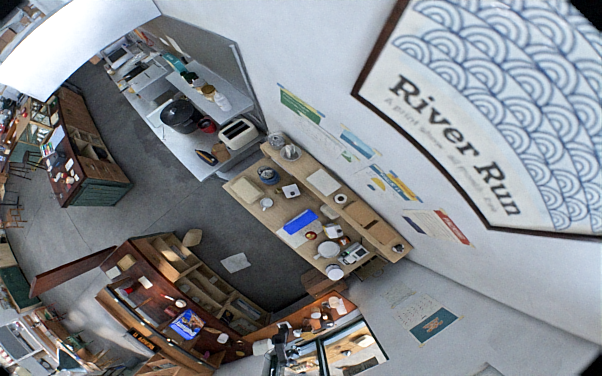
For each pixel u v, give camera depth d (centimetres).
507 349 33.6
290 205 160.3
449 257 83.8
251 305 230.0
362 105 46.4
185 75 97.2
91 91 267.2
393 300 129.8
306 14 26.4
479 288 76.5
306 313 148.7
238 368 128.6
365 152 68.6
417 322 92.3
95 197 195.9
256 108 113.1
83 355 192.4
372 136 56.4
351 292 180.7
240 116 165.7
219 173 222.7
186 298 152.4
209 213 249.4
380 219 124.6
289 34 36.2
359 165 83.8
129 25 52.9
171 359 112.9
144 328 118.3
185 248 235.5
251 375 110.4
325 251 156.7
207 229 248.0
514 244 36.2
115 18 42.1
